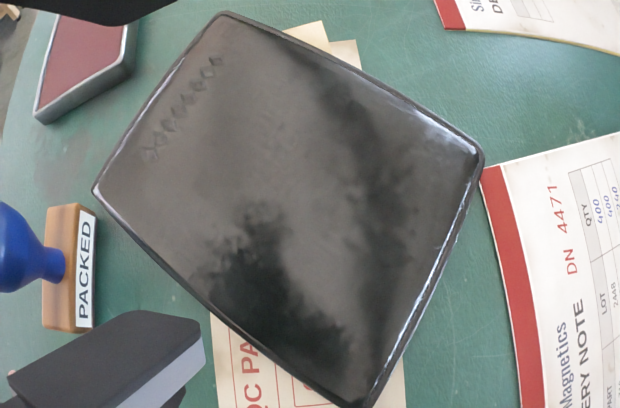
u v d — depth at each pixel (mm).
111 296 134
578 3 144
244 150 128
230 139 130
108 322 62
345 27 151
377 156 124
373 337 108
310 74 136
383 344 108
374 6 153
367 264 114
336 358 108
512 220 121
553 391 103
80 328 118
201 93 137
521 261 117
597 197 118
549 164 124
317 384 107
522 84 136
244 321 114
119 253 138
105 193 131
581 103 131
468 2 147
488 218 125
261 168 125
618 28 137
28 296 139
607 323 104
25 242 89
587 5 143
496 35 143
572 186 121
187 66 143
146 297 132
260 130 130
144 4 55
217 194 124
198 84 139
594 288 109
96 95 160
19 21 1441
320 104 131
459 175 121
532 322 111
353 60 146
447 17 145
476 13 145
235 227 120
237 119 132
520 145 130
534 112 132
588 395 99
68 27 165
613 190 117
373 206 119
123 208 128
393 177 121
